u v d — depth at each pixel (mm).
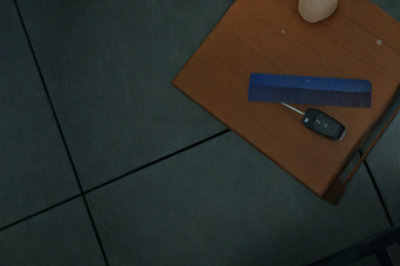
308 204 1185
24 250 1174
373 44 780
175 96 1223
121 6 1255
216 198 1188
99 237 1178
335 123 751
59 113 1219
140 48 1240
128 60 1236
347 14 785
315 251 1170
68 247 1175
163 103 1221
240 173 1196
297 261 1167
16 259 1172
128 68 1233
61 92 1226
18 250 1174
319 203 1185
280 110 766
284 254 1169
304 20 786
